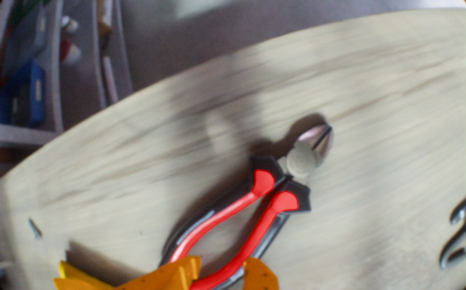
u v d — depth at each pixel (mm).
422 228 143
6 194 210
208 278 155
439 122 145
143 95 181
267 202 163
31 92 450
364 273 148
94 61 792
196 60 1110
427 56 149
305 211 143
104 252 180
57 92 545
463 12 139
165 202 174
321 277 153
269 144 165
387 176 151
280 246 160
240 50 173
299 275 156
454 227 135
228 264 154
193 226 154
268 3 1079
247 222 164
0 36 311
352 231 153
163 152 176
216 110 172
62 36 843
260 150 166
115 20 1093
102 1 978
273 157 149
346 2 1020
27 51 478
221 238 166
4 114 499
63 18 716
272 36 1065
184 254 157
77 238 185
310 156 147
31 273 198
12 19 526
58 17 571
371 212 152
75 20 837
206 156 171
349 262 151
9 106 523
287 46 168
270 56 169
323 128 149
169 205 173
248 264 93
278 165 148
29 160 201
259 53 170
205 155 171
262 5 1082
